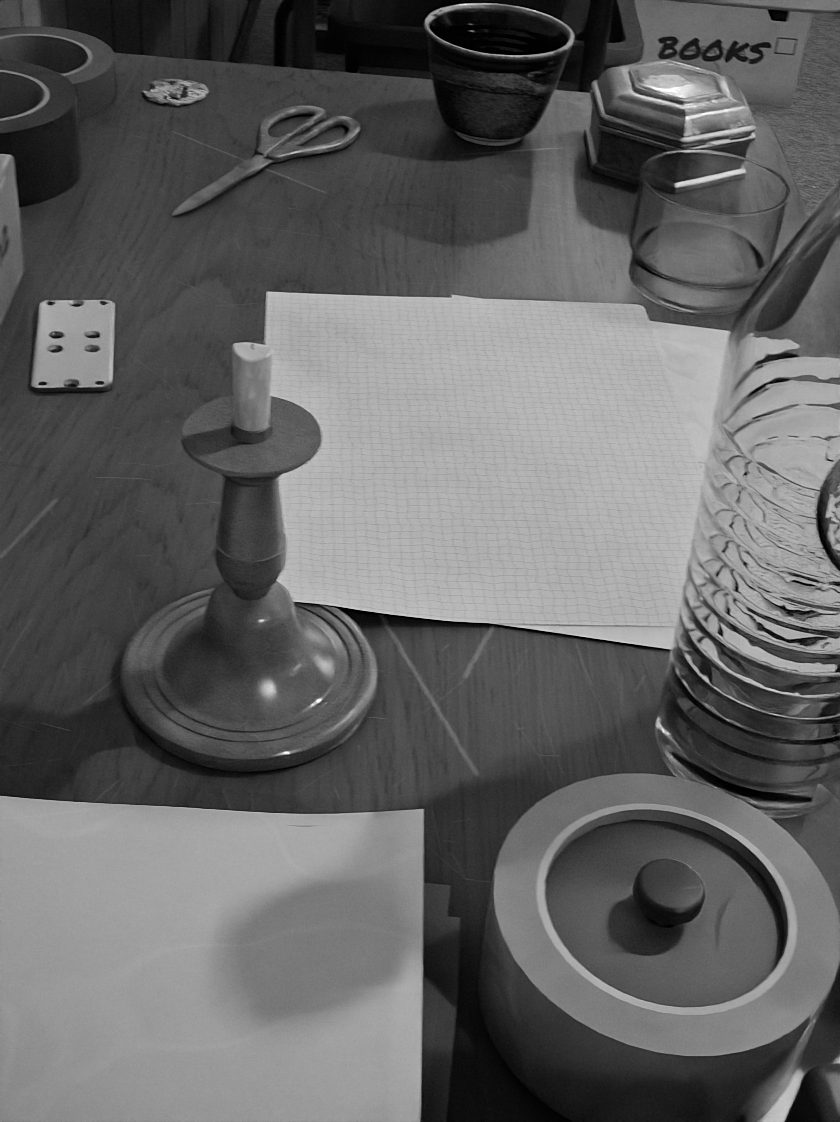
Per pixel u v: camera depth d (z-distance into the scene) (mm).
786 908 470
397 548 678
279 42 2777
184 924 485
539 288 878
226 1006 464
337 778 569
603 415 775
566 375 803
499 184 982
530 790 572
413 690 609
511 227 936
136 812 527
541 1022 446
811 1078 434
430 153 1012
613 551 688
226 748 564
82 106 1009
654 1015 436
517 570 672
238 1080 447
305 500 701
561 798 499
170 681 588
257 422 523
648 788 505
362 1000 469
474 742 589
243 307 835
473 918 524
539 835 486
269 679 578
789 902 472
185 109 1037
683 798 503
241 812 531
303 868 508
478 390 785
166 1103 440
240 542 548
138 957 474
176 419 746
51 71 950
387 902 498
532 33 1036
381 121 1047
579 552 685
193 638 591
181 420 746
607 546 690
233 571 556
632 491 725
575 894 474
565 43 1006
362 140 1020
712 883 482
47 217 900
